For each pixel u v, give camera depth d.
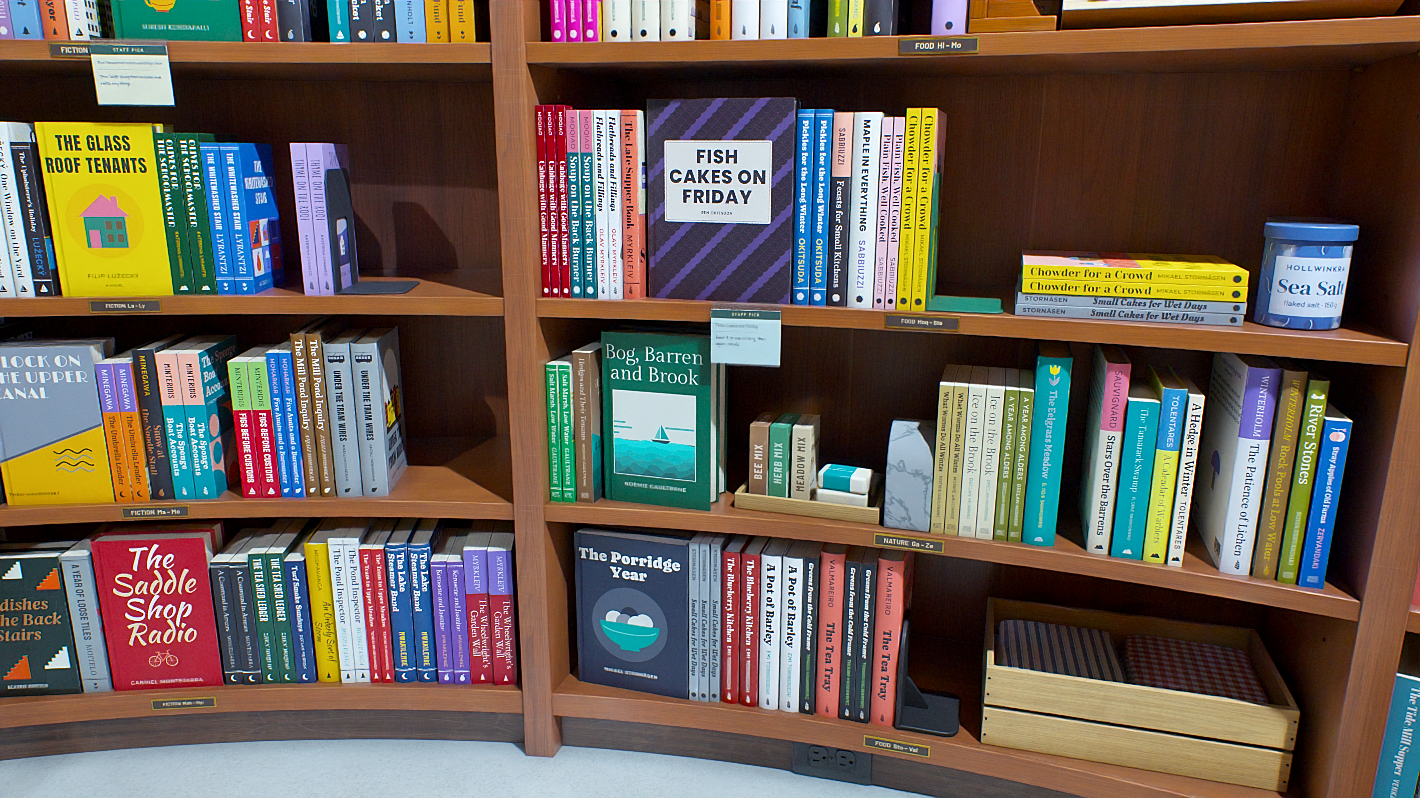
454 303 1.284
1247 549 1.123
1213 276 1.085
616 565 1.385
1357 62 1.147
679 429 1.308
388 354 1.398
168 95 1.213
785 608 1.338
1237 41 0.999
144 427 1.334
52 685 1.404
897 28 1.176
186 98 1.491
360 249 1.573
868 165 1.167
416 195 1.562
